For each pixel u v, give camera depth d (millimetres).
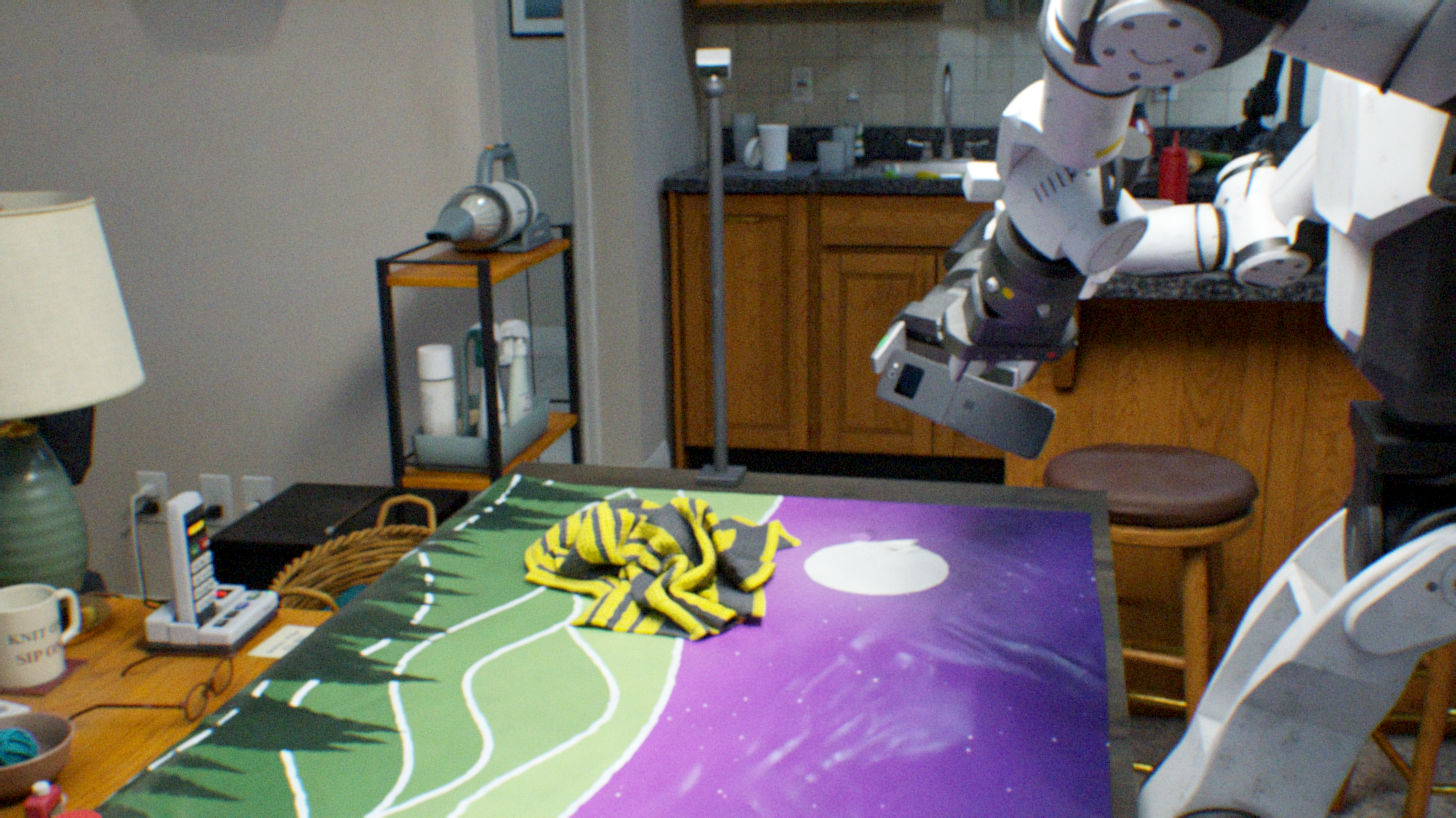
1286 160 1515
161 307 3036
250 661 1753
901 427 4235
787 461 4429
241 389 3050
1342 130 1135
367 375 2986
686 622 1492
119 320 1761
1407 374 1108
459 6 2749
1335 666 1193
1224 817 1267
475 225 2532
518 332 2653
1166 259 1593
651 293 4162
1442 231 1051
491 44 2845
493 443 2444
